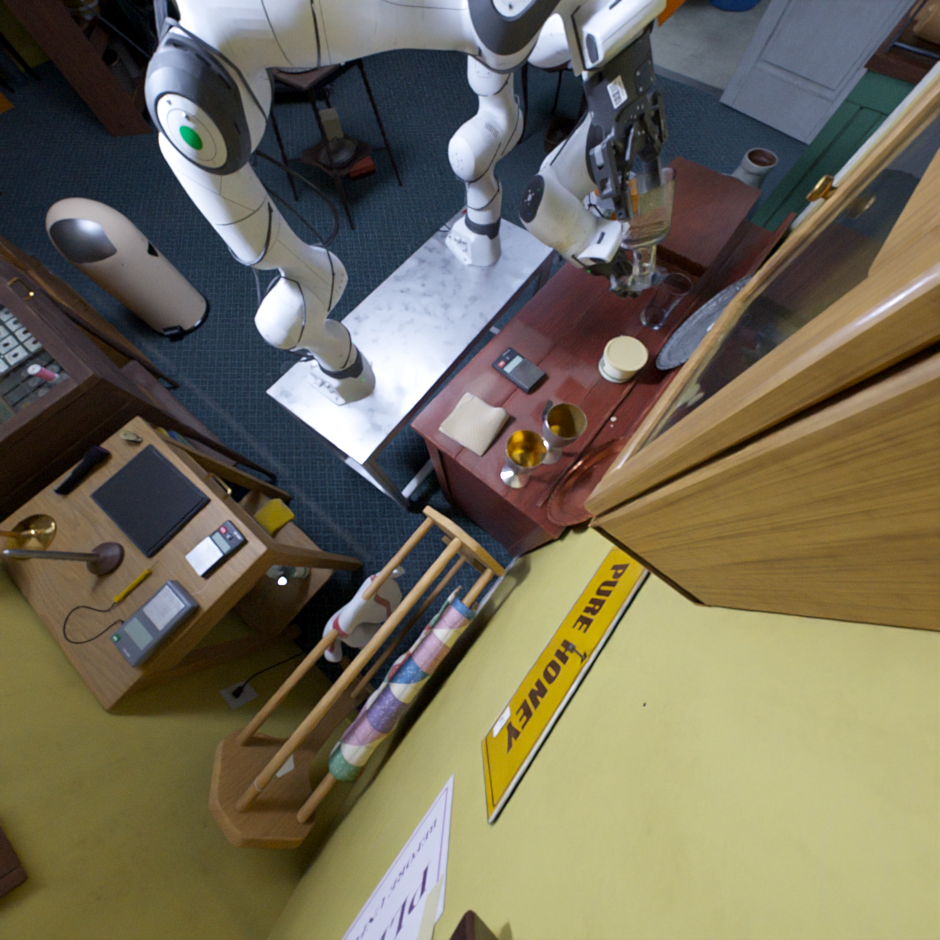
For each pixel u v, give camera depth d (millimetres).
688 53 2973
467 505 1288
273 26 354
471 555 957
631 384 825
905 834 72
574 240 638
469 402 814
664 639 190
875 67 1235
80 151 2624
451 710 552
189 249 2257
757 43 2395
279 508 1428
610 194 447
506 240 1253
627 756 155
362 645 931
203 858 629
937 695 82
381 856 360
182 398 1875
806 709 104
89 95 2453
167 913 538
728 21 3145
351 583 1540
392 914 247
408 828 346
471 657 745
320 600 1518
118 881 529
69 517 842
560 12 367
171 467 870
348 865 454
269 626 1286
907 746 80
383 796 559
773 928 79
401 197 2400
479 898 177
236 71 382
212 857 640
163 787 677
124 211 2389
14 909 443
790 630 127
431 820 304
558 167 597
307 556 1045
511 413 811
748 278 766
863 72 2163
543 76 2883
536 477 756
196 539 820
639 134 436
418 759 519
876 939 66
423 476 1559
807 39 2240
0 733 572
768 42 2363
